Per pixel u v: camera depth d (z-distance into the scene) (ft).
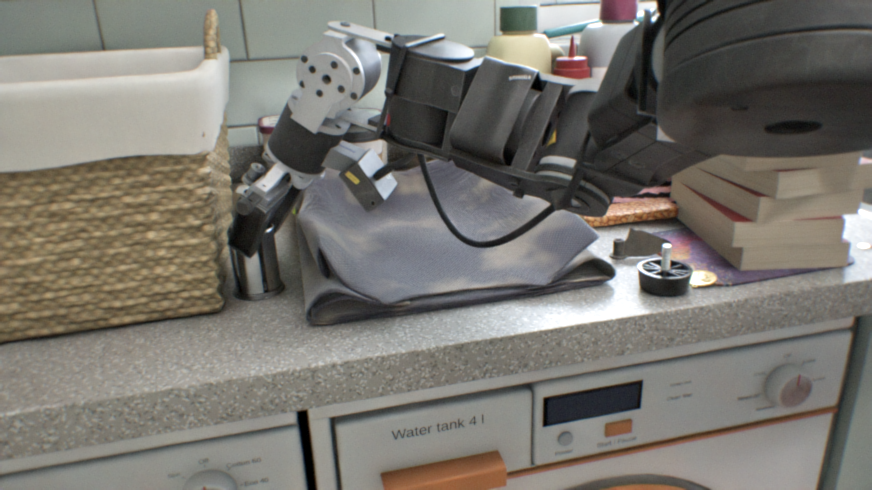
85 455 1.806
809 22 0.685
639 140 1.130
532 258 2.170
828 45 0.671
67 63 2.635
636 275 2.164
